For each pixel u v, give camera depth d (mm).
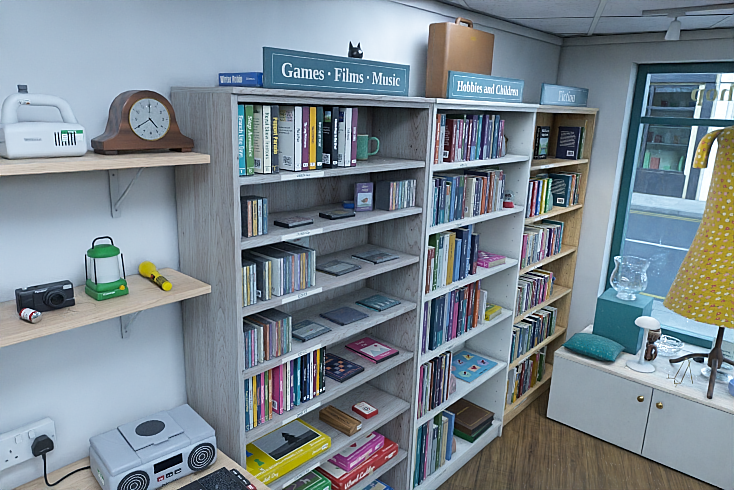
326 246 2153
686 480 2810
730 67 3027
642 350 3032
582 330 3708
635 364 3052
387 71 1835
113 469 1375
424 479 2591
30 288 1283
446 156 2271
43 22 1313
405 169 2142
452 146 2251
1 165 1081
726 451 2698
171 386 1778
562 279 3672
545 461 2924
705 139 2698
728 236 2646
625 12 2579
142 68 1512
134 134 1359
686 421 2800
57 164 1157
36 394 1463
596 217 3523
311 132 1637
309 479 2027
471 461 2903
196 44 1619
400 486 2451
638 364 3049
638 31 3144
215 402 1685
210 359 1663
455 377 2829
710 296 2682
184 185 1600
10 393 1414
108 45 1434
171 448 1471
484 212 2553
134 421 1570
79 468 1550
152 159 1313
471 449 2872
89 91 1420
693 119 3189
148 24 1502
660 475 2842
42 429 1459
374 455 2265
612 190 3430
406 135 2112
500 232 2918
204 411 1742
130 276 1584
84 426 1581
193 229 1606
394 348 2298
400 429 2392
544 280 3319
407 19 2317
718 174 2667
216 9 1646
